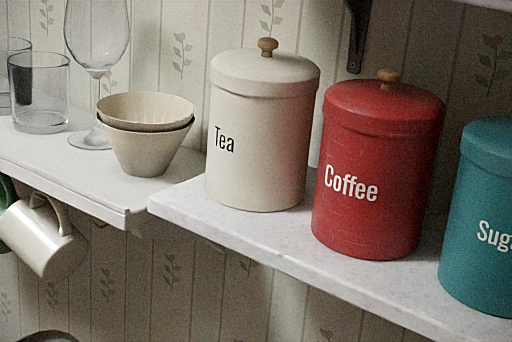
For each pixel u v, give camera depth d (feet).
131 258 3.743
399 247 2.281
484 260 2.016
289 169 2.485
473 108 2.487
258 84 2.333
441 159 2.604
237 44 2.999
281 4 2.826
